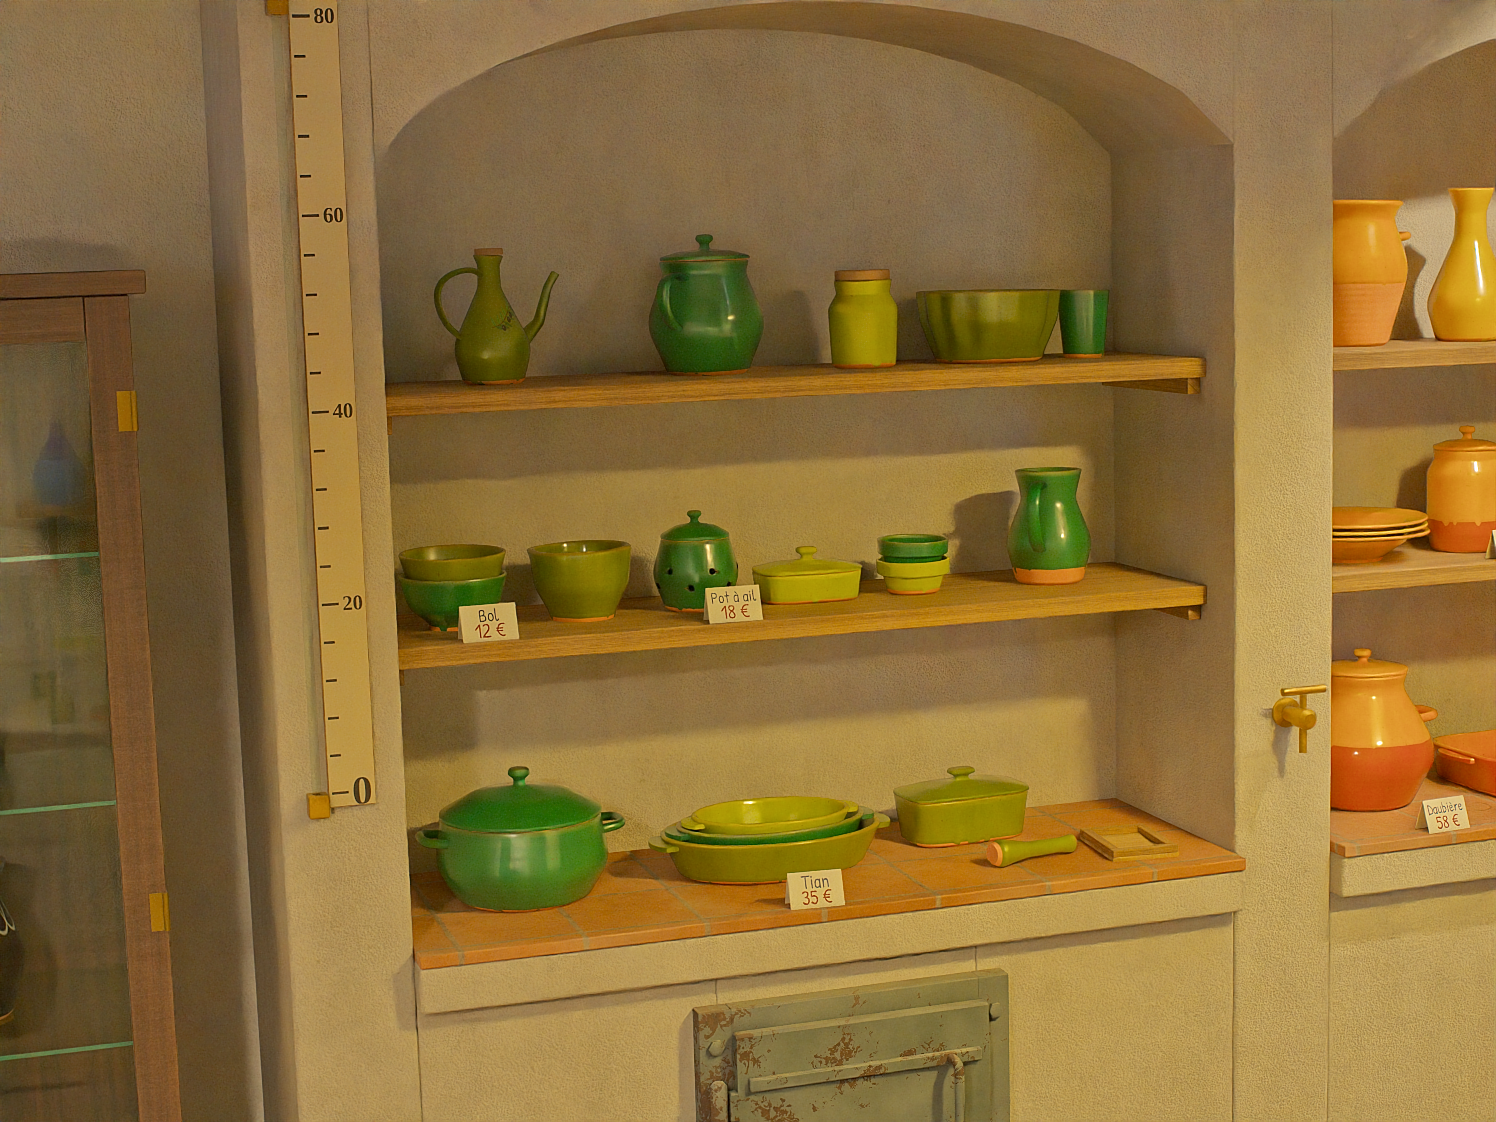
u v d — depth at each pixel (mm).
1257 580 3333
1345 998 3468
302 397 2890
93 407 2905
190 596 3369
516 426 3364
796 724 3551
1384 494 3820
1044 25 3137
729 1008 3141
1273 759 3376
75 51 3231
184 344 3324
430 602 3143
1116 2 3165
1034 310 3326
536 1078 3093
